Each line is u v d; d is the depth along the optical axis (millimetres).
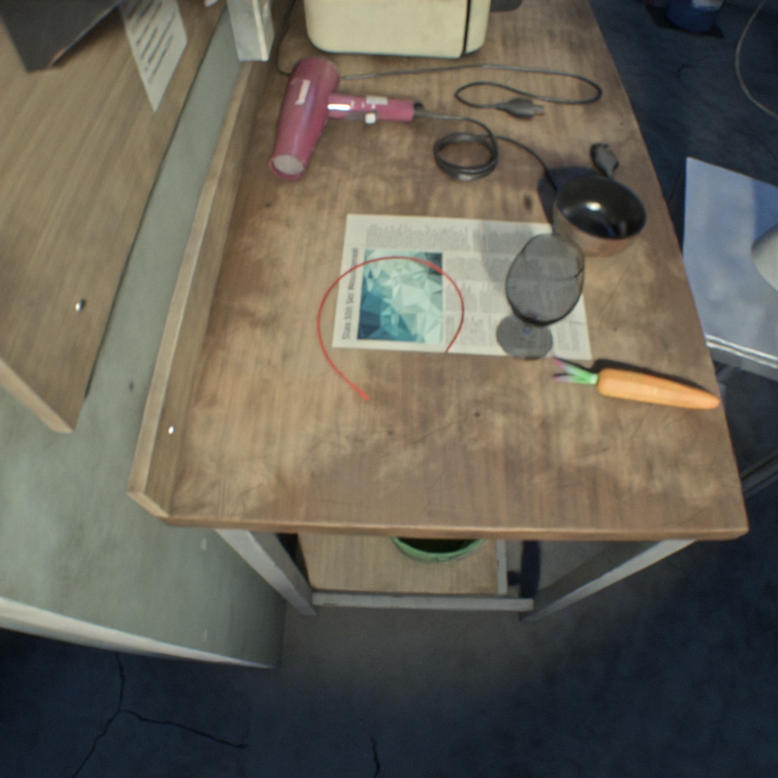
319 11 858
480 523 572
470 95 879
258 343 671
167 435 568
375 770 1210
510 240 736
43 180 332
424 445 610
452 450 607
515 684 1287
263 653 1124
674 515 569
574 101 866
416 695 1283
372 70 914
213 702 1279
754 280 871
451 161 806
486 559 1257
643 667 1291
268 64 911
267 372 653
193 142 645
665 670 1285
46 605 380
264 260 727
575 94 884
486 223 749
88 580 443
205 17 590
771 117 2243
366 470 599
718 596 1358
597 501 579
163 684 1296
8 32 271
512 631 1342
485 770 1203
